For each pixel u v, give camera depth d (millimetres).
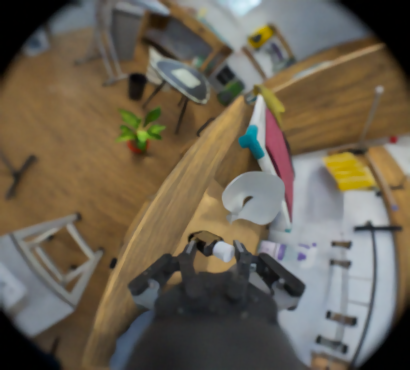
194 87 616
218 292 51
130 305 93
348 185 177
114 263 161
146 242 133
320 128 331
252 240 322
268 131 174
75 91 347
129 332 61
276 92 331
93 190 587
